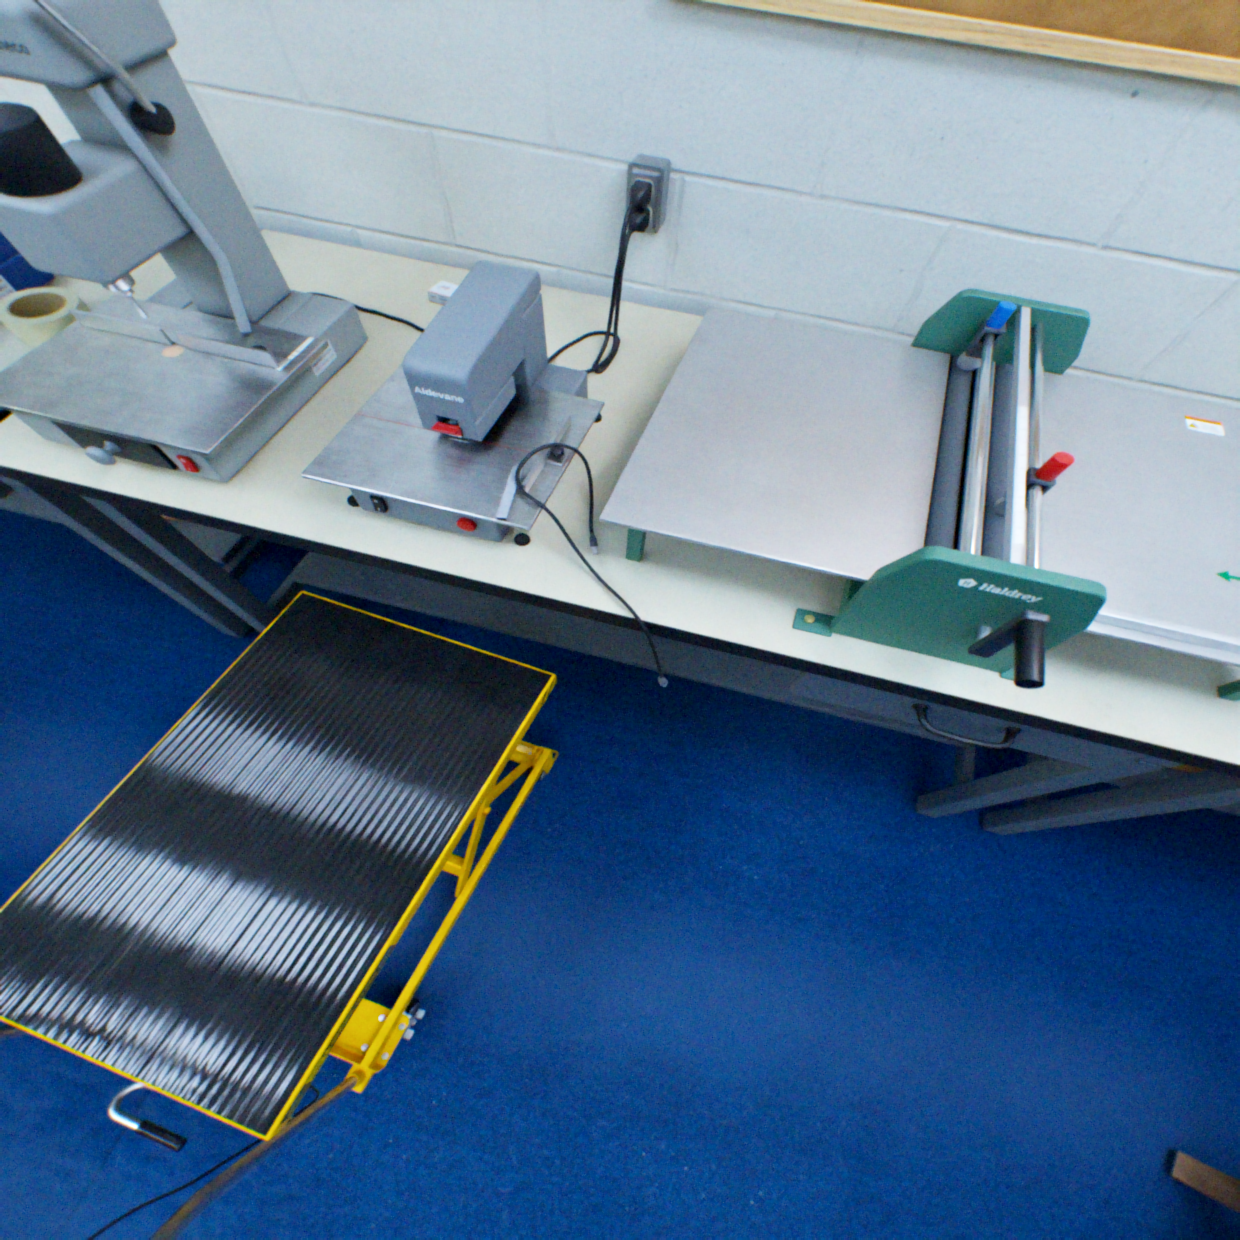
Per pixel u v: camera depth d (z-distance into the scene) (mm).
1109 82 729
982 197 866
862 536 726
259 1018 724
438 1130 1152
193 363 848
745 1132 1175
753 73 806
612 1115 1178
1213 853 1502
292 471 880
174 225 750
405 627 1005
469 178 1026
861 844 1466
